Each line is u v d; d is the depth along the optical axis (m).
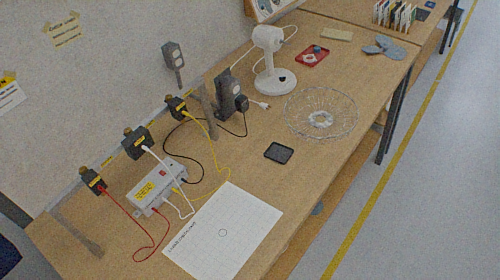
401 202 2.012
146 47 1.090
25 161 0.865
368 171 2.170
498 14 3.697
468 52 3.085
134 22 0.999
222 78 1.084
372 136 2.026
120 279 0.837
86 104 0.981
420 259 1.772
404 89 1.803
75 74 0.901
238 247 0.898
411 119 2.470
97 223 0.948
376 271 1.743
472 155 2.233
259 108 1.248
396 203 2.009
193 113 1.243
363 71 1.383
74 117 0.961
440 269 1.727
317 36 1.572
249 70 1.404
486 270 1.701
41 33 0.757
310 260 1.798
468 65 2.937
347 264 1.776
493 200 1.990
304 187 1.018
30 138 0.853
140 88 1.151
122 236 0.921
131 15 0.977
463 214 1.938
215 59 1.437
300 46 1.516
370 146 1.975
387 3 1.625
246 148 1.123
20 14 0.692
